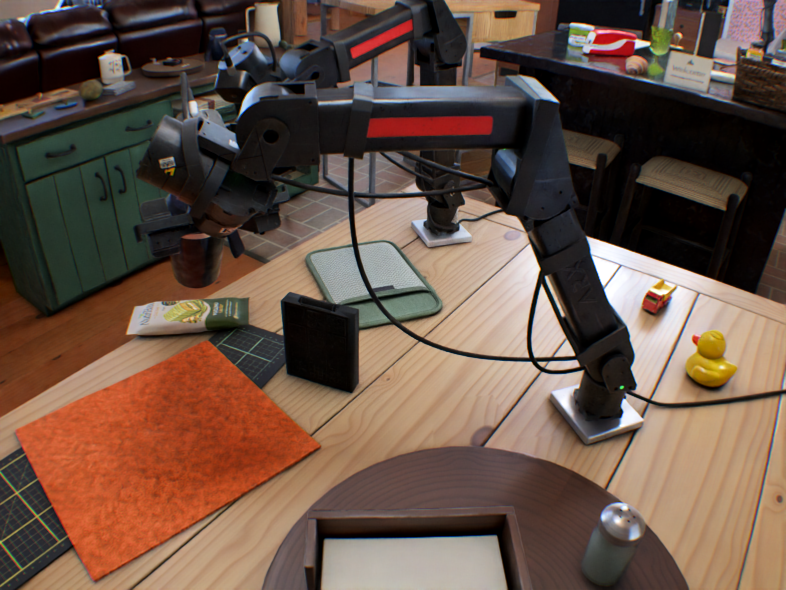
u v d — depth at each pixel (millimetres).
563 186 553
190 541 606
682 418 795
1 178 1876
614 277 1107
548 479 655
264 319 948
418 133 521
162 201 616
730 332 972
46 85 2259
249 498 660
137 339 888
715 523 646
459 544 522
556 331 956
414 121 514
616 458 732
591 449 744
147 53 2596
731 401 825
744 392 842
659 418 794
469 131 527
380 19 898
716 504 669
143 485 653
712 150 2061
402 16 900
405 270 1068
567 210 587
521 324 968
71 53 2262
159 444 709
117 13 2401
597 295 652
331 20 7493
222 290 1012
